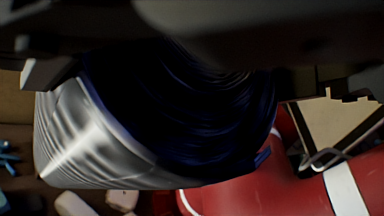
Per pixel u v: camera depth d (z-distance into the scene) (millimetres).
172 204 638
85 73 55
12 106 570
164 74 62
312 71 87
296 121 415
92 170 84
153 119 64
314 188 296
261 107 86
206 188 373
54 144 100
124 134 56
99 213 580
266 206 308
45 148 130
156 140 65
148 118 63
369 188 254
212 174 64
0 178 514
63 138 81
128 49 61
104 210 590
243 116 77
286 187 321
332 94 84
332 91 84
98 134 59
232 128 74
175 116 65
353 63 80
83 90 54
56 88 63
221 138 78
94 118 56
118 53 60
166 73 62
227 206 332
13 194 510
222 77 70
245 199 324
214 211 344
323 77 86
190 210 599
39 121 114
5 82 516
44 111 90
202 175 63
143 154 57
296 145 1184
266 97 89
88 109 55
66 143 82
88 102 55
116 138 56
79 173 104
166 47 63
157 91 62
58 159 114
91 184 120
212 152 76
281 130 446
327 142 356
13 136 583
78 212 498
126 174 67
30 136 606
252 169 71
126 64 61
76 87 55
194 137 68
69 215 502
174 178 61
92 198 594
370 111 308
